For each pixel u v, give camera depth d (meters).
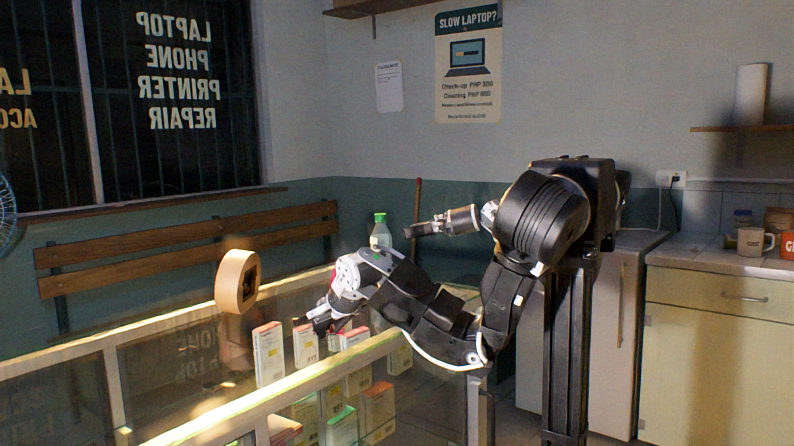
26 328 2.361
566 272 0.838
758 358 1.810
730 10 2.172
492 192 2.975
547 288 0.861
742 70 2.041
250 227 3.144
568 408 0.884
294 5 3.340
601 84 2.528
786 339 1.755
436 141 3.152
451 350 0.791
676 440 2.022
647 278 1.998
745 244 1.889
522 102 2.785
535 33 2.686
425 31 3.081
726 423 1.902
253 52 3.222
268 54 3.223
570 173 0.793
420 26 3.097
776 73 2.111
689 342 1.937
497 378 2.757
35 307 2.381
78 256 2.432
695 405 1.957
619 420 2.173
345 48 3.475
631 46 2.422
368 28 3.333
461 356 0.788
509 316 0.748
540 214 0.675
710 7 2.213
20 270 2.324
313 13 3.464
